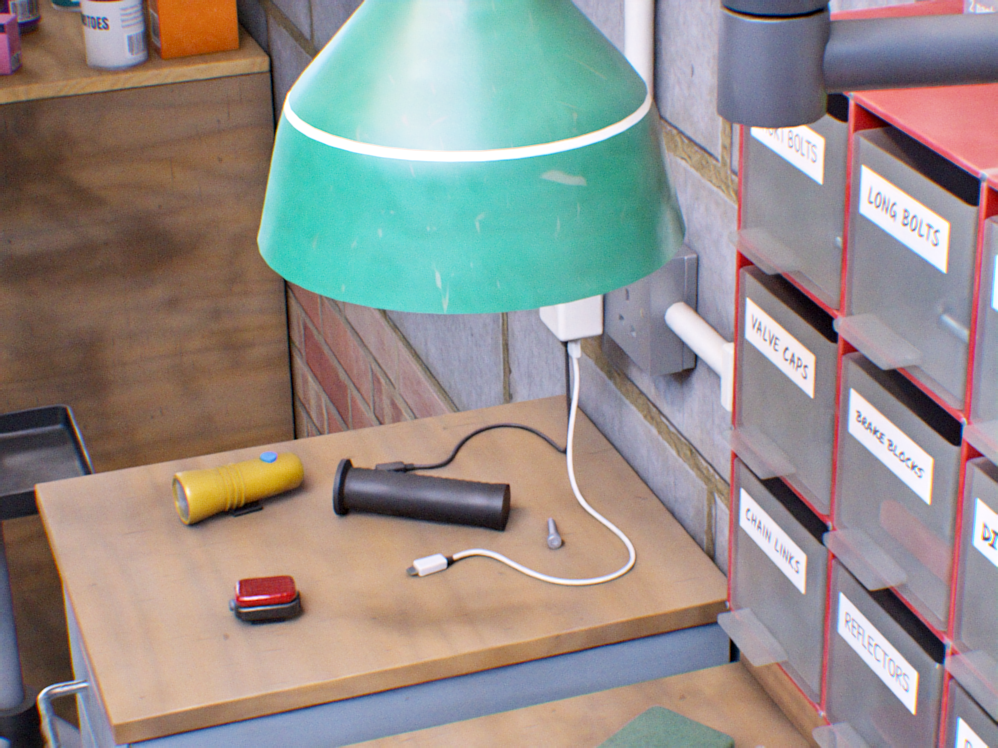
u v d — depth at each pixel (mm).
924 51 480
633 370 1654
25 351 2747
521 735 1405
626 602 1493
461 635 1459
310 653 1442
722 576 1522
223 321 2821
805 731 1389
